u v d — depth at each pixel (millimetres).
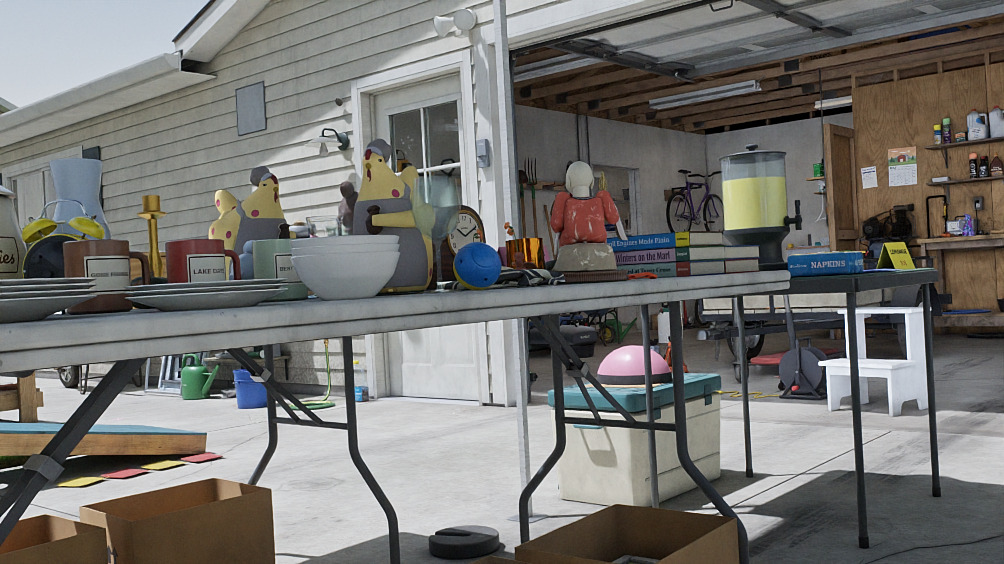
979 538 2485
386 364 6305
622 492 3000
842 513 2804
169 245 1339
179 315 957
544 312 1415
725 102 10977
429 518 3017
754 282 1947
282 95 6789
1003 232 8086
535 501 3166
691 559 1763
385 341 6306
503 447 4209
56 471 1205
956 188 8759
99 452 4080
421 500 3272
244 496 2407
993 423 4131
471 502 3202
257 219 1665
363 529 2926
